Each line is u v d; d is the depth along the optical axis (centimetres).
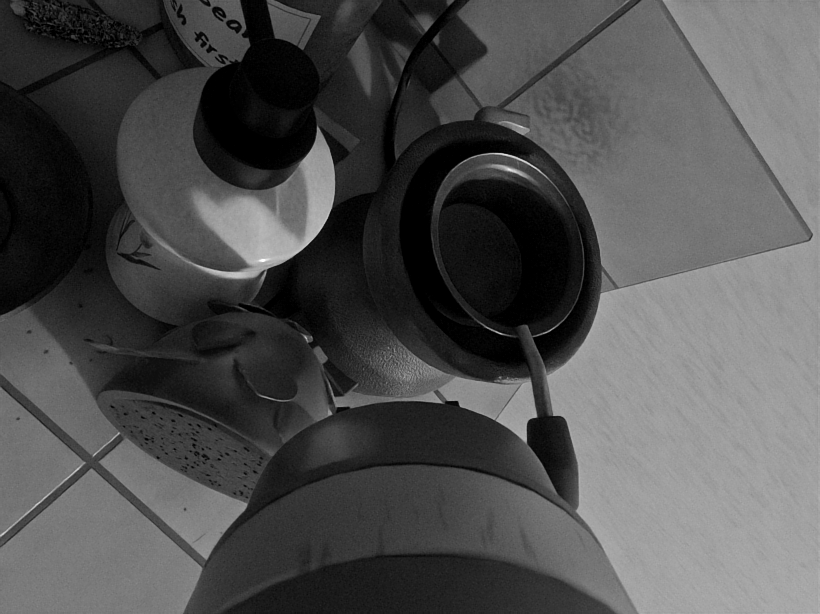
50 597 23.0
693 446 46.0
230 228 16.2
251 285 24.5
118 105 27.7
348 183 33.2
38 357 24.2
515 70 31.9
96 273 25.9
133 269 22.6
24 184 24.1
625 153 31.1
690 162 29.1
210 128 13.9
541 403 20.0
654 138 29.4
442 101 37.0
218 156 14.4
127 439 25.2
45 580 23.0
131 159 15.7
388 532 7.0
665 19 25.3
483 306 23.9
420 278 22.8
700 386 40.8
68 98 26.6
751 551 51.1
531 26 29.5
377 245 19.8
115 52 28.1
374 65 35.6
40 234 24.0
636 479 55.2
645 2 25.4
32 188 24.2
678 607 69.5
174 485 25.9
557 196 23.4
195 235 16.1
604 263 37.6
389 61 36.2
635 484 56.0
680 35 25.6
